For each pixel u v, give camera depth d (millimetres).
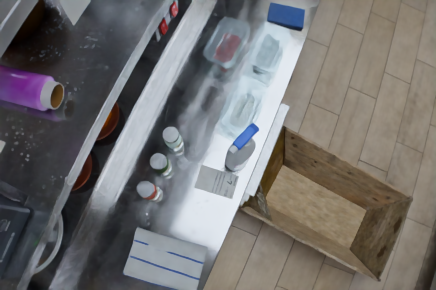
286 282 1807
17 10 299
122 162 1064
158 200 1037
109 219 1021
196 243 1008
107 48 671
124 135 983
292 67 1150
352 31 2190
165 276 976
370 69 2124
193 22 1176
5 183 599
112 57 666
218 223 1024
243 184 1053
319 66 2120
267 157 1144
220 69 1143
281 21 1176
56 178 606
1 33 292
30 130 628
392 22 2219
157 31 751
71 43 673
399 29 2207
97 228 1013
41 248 600
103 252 996
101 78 655
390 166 1971
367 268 1636
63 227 891
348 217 1881
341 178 1797
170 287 970
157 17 705
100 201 1006
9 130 627
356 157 1982
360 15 2224
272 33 1181
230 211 1033
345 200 1904
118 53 668
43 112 637
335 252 1645
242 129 1095
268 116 1106
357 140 2007
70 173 611
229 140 1085
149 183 954
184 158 1070
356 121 2036
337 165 1740
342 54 2145
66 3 390
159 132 1088
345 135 2013
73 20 420
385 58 2147
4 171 607
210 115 1104
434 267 1825
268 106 1114
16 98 588
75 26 683
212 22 1188
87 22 686
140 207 1031
